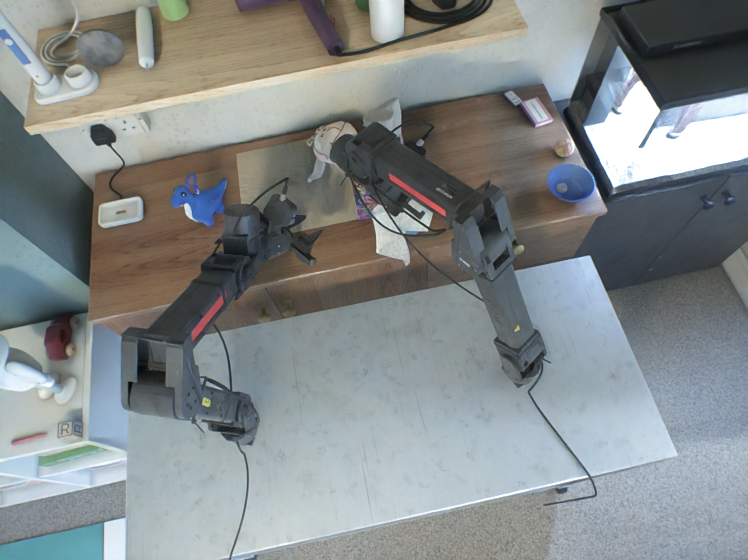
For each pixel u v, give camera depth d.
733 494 1.629
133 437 1.027
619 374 1.028
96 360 1.320
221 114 1.272
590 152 1.352
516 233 1.201
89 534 1.680
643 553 1.571
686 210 1.438
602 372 1.032
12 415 1.243
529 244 1.286
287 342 1.099
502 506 1.654
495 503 1.659
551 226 1.225
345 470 0.977
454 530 1.631
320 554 1.622
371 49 0.901
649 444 0.966
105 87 0.904
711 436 1.710
